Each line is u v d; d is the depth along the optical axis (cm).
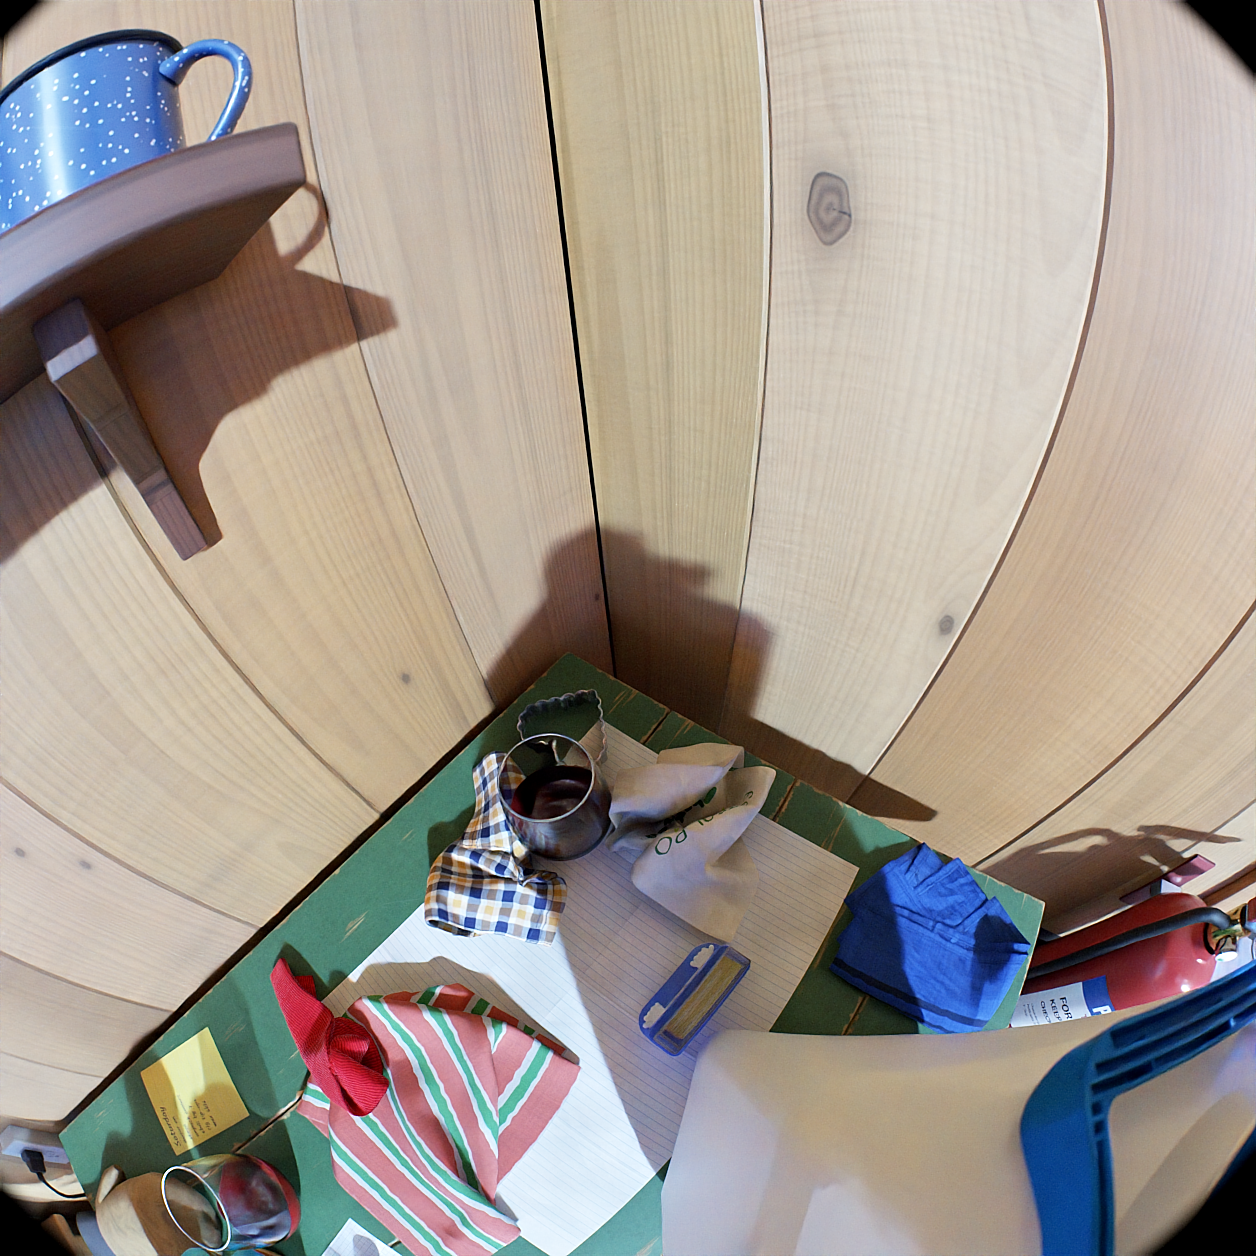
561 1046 26.6
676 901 33.1
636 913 34.5
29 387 9.9
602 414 43.9
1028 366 18.9
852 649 41.5
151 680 21.3
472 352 32.4
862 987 26.6
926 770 43.2
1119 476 17.9
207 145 5.2
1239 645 14.0
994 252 16.2
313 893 35.7
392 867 38.1
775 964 30.0
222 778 27.5
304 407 24.3
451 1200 16.0
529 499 44.4
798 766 58.1
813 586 40.4
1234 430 10.1
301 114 13.6
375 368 26.9
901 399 26.0
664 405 38.9
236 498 23.0
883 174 17.2
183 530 19.2
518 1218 15.5
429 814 42.1
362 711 37.5
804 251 23.7
